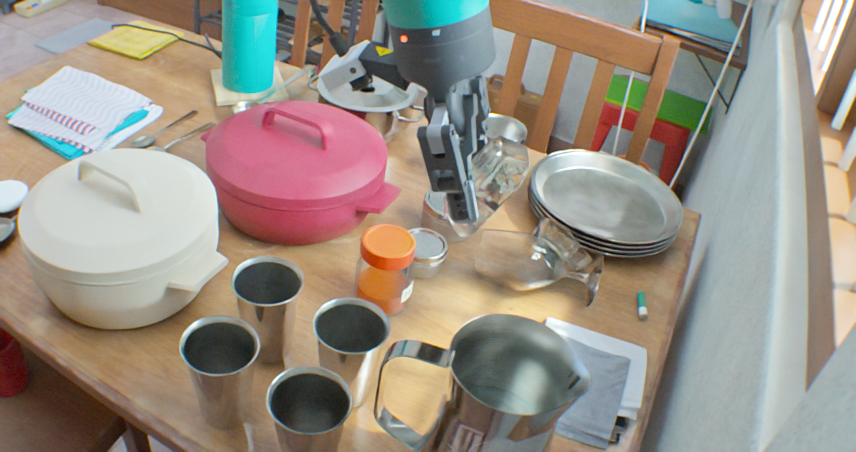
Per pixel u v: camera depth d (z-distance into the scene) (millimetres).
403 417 680
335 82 527
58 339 684
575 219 960
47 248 641
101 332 704
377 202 863
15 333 689
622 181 1061
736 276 711
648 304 870
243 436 632
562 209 975
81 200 692
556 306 845
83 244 643
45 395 952
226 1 1064
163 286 685
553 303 849
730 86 1920
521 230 962
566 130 2550
